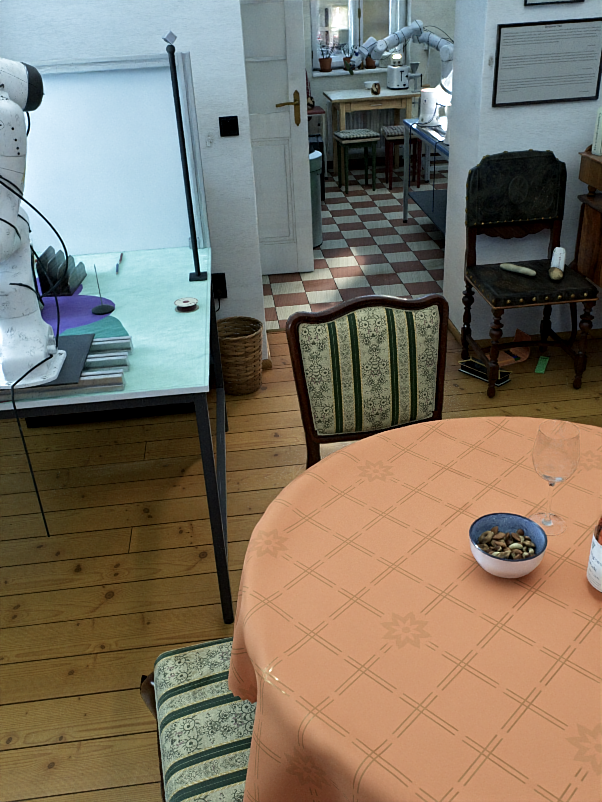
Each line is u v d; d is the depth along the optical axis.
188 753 1.375
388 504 1.492
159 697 1.518
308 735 1.051
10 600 2.414
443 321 2.126
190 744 1.391
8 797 1.822
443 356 2.159
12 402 1.774
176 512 2.773
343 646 1.180
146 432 3.288
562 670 1.119
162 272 2.646
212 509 2.068
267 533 1.419
